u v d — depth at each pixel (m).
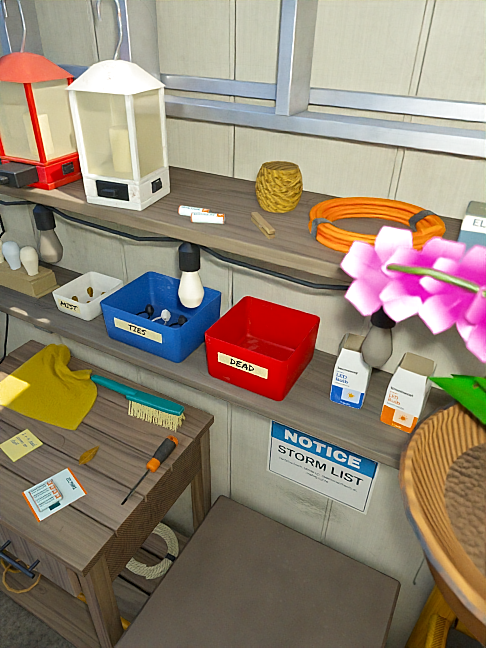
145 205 0.738
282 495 1.312
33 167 0.785
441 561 0.343
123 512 1.012
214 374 0.902
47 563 1.001
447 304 0.348
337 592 1.157
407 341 0.889
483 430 0.477
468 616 0.348
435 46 0.647
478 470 0.442
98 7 0.639
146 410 1.230
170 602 1.128
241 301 0.967
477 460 0.453
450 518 0.399
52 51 0.958
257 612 1.114
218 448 1.350
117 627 1.136
